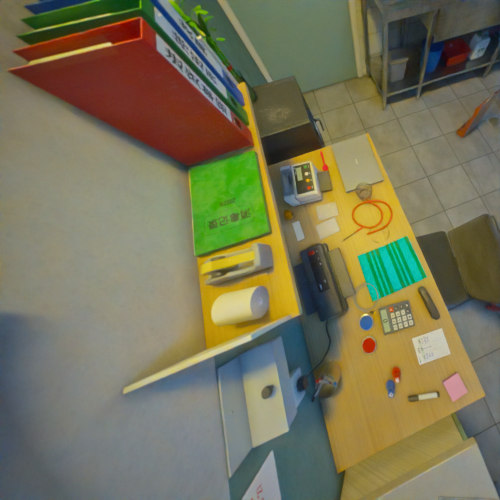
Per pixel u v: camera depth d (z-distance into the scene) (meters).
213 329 0.431
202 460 0.345
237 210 0.497
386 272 0.910
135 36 0.335
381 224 0.984
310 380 0.763
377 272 0.910
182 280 0.426
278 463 0.491
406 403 0.767
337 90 2.225
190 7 0.933
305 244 0.954
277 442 0.511
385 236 0.965
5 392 0.206
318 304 0.799
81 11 0.336
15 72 0.289
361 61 2.132
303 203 1.000
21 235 0.250
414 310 0.866
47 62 0.292
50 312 0.250
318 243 0.956
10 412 0.204
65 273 0.273
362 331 0.842
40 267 0.255
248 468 0.416
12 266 0.236
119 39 0.330
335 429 0.743
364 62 2.154
